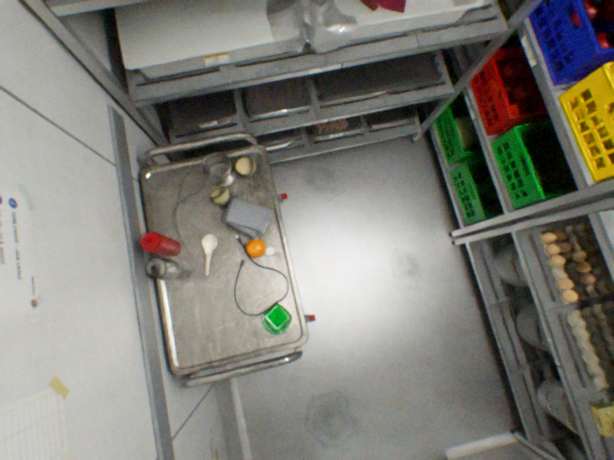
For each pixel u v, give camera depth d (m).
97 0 0.714
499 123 1.397
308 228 1.970
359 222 1.985
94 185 0.831
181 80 1.080
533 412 1.823
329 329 1.871
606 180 1.059
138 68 0.996
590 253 1.392
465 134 1.744
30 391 0.508
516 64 1.424
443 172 1.893
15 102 0.614
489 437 1.794
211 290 1.034
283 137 1.753
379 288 1.919
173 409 1.002
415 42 1.129
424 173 2.051
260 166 1.109
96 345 0.696
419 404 1.814
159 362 0.945
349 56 1.113
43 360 0.546
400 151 2.072
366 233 1.974
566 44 1.137
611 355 1.318
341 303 1.898
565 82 1.103
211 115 1.357
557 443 1.669
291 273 1.039
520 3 1.168
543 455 1.561
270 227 1.074
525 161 1.308
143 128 1.294
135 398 0.802
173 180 1.093
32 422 0.497
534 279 1.379
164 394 0.931
